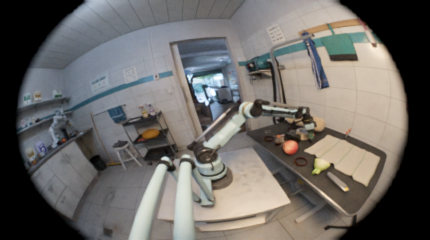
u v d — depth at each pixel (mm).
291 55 826
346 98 491
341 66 416
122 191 947
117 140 1650
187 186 122
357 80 339
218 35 1415
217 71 9265
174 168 224
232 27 1382
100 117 1454
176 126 1794
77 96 1193
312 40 491
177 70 1636
